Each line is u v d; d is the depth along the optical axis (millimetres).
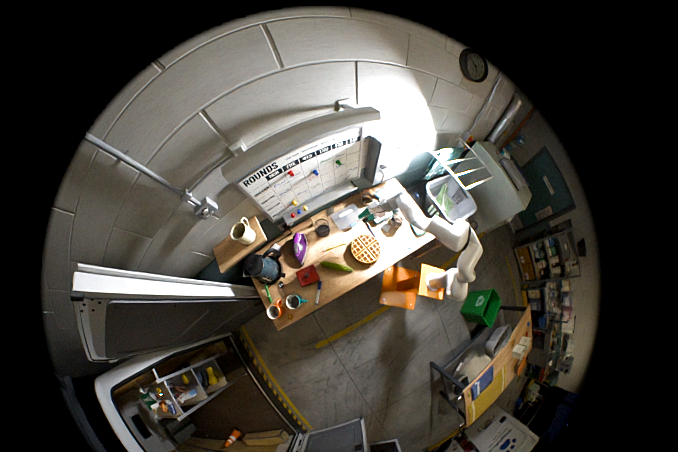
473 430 1238
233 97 157
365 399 1768
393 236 972
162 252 493
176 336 812
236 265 1086
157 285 389
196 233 574
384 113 378
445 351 1672
